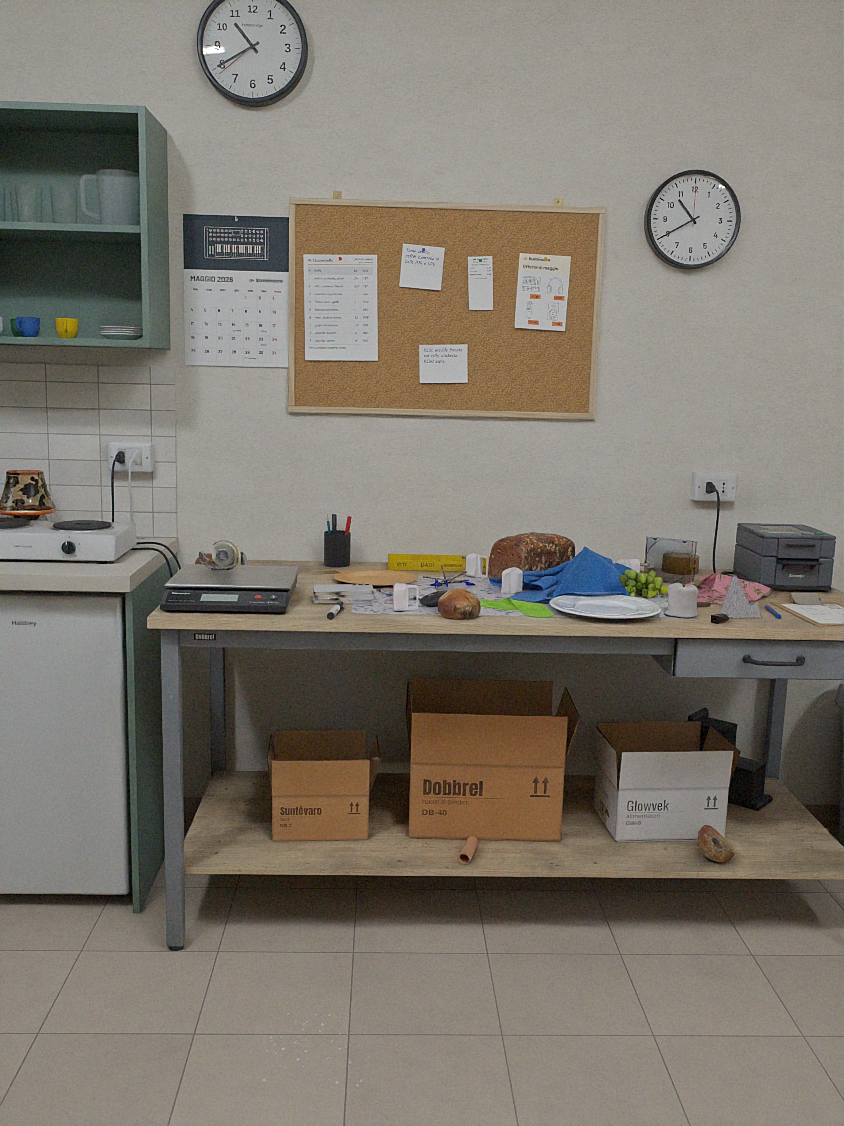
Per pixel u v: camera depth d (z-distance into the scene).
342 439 3.155
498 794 2.778
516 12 2.957
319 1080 2.142
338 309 3.074
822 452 3.208
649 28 2.976
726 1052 2.266
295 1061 2.199
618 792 2.783
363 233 3.039
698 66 2.998
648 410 3.168
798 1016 2.402
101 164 2.975
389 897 2.898
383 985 2.481
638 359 3.140
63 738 2.703
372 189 3.030
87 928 2.698
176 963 2.550
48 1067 2.160
